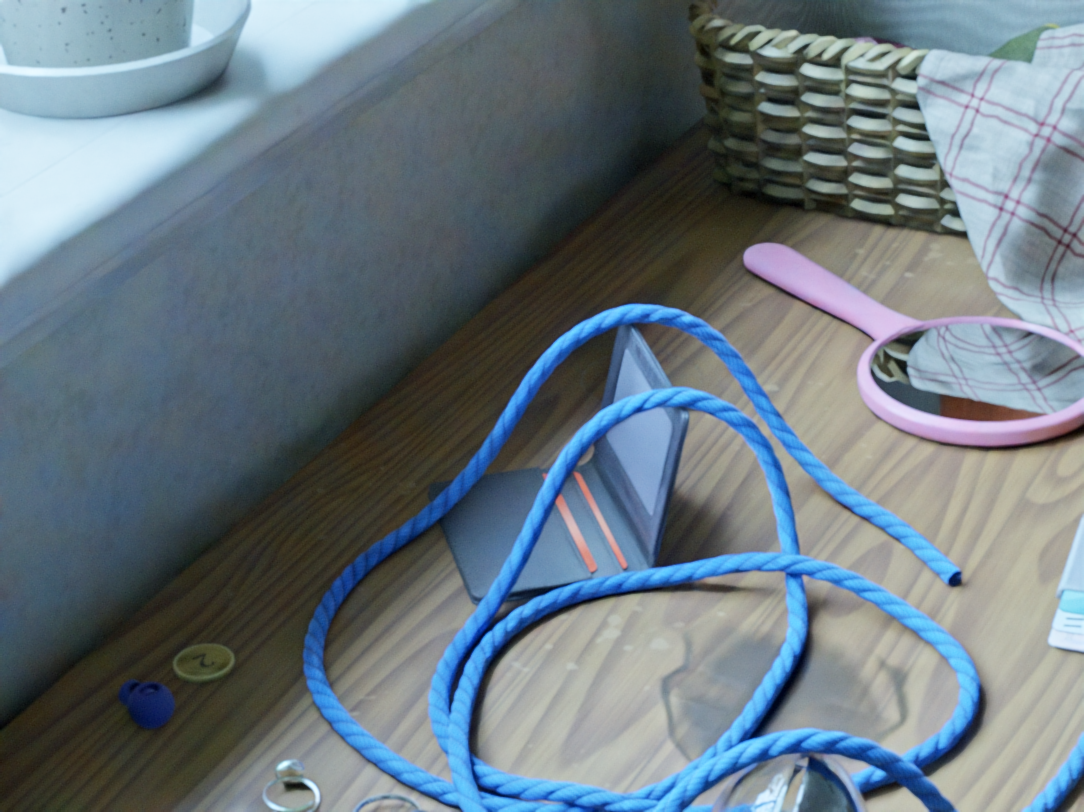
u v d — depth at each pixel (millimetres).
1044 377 1208
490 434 1136
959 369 1218
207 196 1082
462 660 1042
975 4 1484
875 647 1039
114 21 1045
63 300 1007
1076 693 1007
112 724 1012
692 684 1022
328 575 1101
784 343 1270
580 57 1417
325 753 991
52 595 1068
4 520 1028
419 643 1053
